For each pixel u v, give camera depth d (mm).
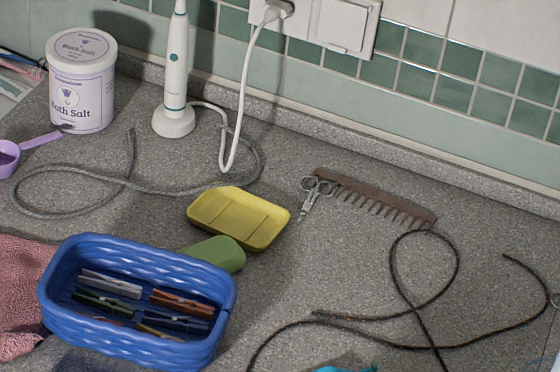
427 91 1338
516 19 1232
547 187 1346
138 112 1433
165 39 1455
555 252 1308
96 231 1249
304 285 1219
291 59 1392
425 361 1149
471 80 1304
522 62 1261
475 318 1207
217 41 1422
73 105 1352
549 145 1312
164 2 1419
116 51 1344
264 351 1136
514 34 1244
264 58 1408
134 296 1161
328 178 1364
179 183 1331
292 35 1356
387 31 1311
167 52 1342
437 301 1221
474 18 1253
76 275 1178
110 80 1360
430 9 1270
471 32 1265
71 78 1326
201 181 1338
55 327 1096
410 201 1353
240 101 1305
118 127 1404
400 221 1321
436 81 1324
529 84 1274
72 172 1325
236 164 1371
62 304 1143
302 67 1393
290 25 1349
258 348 1134
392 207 1335
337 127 1405
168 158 1366
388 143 1390
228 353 1129
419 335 1178
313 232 1289
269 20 1302
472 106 1325
